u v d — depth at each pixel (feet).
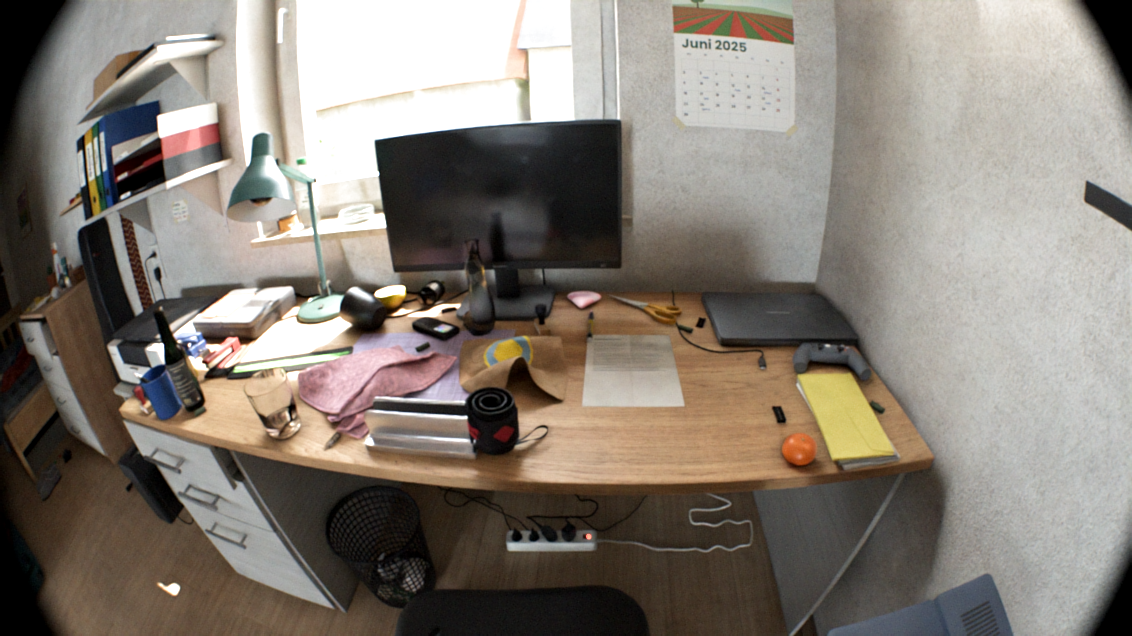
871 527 2.238
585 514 4.600
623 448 2.113
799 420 2.193
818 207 3.388
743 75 2.951
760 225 3.520
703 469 1.955
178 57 2.459
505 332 3.156
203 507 2.724
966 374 1.693
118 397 4.720
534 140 2.862
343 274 4.000
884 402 2.240
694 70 2.978
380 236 3.797
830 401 2.223
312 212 3.448
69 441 4.502
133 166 2.831
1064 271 0.953
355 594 3.568
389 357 2.616
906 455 1.841
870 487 2.301
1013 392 1.306
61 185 3.451
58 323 3.291
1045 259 1.076
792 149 3.187
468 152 2.922
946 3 1.278
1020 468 1.175
